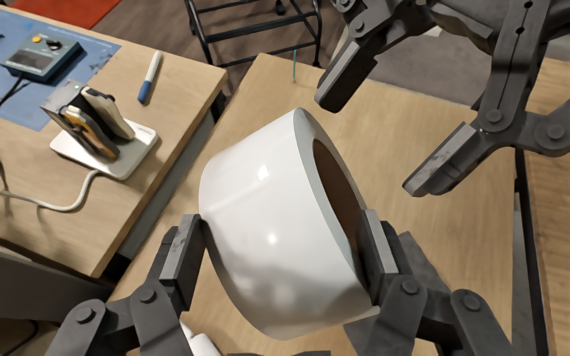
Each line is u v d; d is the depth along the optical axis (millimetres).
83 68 629
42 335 424
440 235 512
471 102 1634
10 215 475
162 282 112
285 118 155
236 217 137
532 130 112
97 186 501
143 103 587
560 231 548
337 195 219
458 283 476
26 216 475
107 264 464
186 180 554
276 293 134
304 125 165
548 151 109
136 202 489
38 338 422
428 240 508
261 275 133
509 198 547
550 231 548
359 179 561
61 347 91
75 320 98
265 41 1841
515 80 112
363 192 548
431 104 651
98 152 507
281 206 128
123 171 498
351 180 223
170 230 136
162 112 578
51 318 391
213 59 1759
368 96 659
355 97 657
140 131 536
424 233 514
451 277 480
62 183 503
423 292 104
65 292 399
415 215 529
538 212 565
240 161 150
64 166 518
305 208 124
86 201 488
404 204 539
